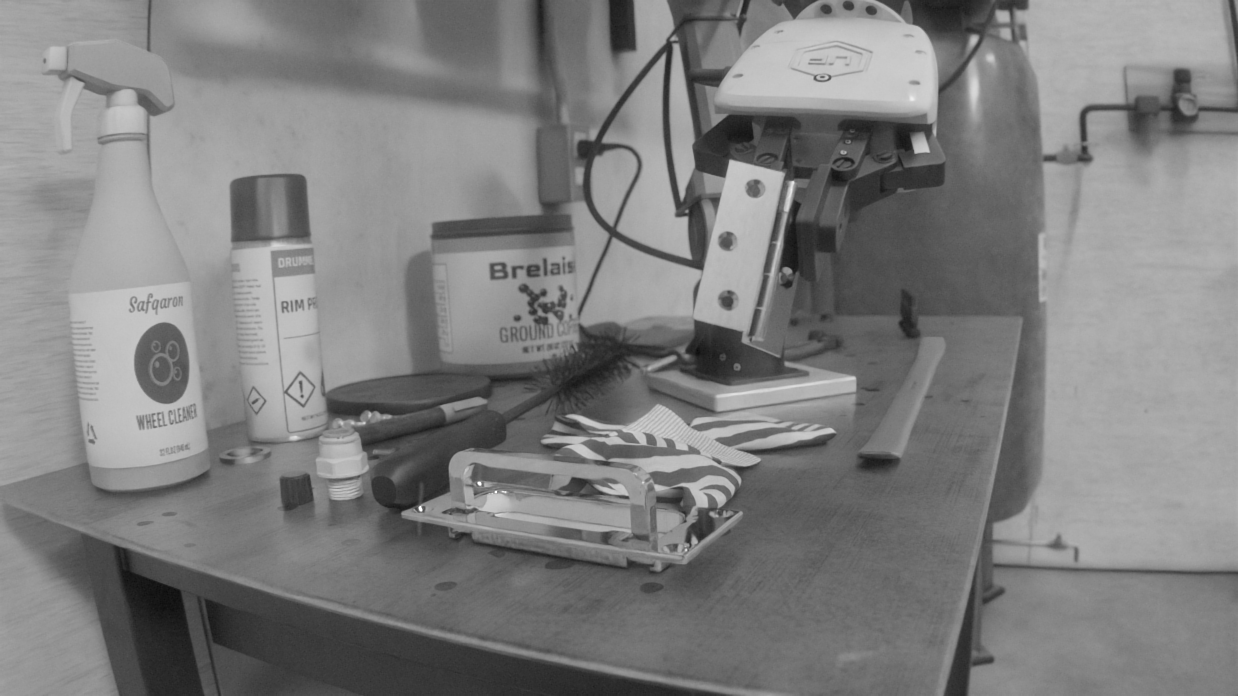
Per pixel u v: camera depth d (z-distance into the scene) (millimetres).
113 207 488
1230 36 1908
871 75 379
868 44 403
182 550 397
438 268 889
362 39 887
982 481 454
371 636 411
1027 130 1757
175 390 509
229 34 725
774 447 547
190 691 552
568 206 1291
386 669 465
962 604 309
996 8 1629
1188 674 1632
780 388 693
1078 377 2245
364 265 907
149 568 498
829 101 369
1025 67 1752
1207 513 2112
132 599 514
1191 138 2012
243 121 750
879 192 366
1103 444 2233
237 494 496
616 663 283
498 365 871
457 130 1046
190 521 443
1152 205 2091
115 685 617
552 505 429
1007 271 1759
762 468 512
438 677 448
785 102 377
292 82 802
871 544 377
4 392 541
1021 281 1777
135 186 498
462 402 688
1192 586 2071
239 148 748
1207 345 2068
